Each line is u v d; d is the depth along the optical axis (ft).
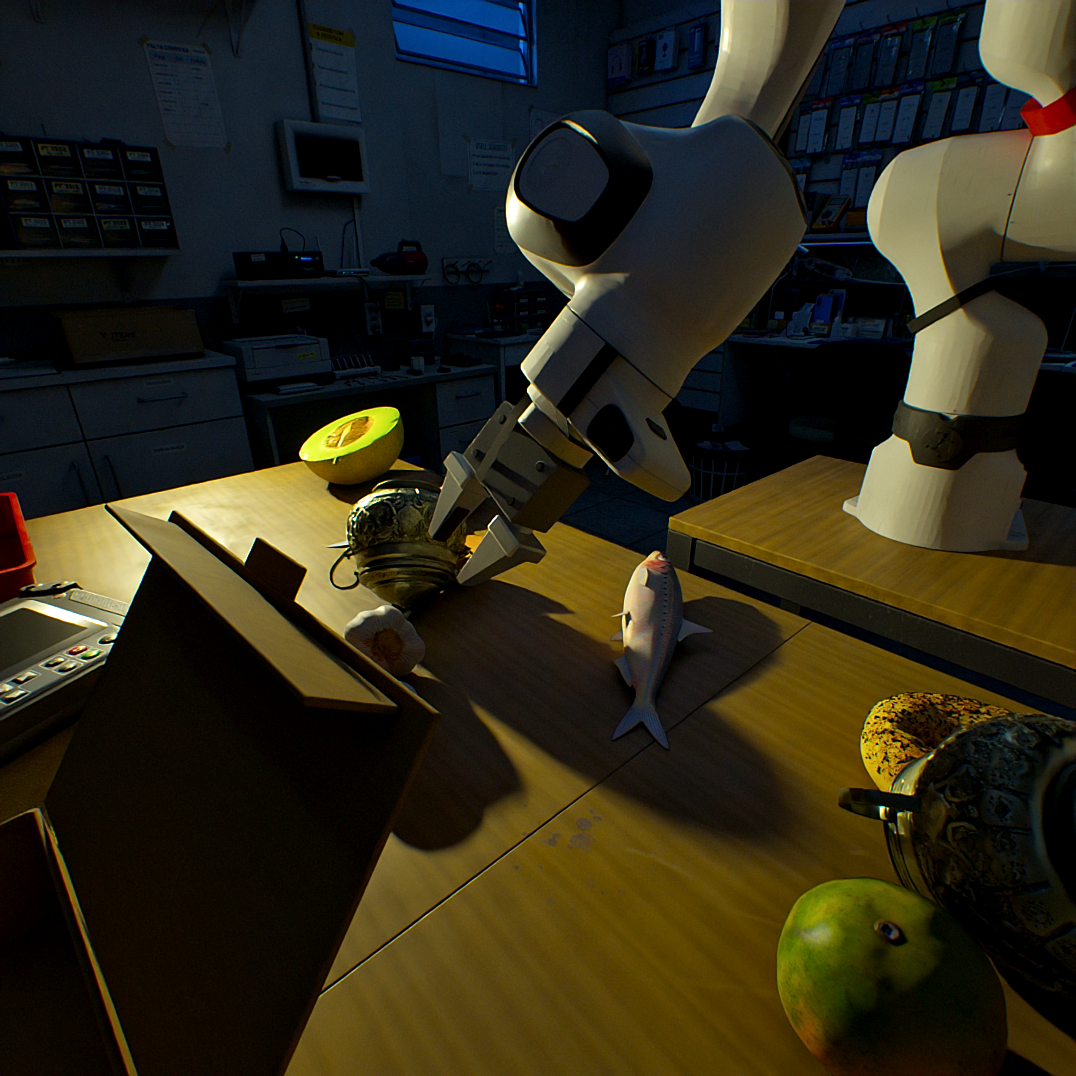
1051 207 1.775
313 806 0.596
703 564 2.477
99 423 6.458
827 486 2.833
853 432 8.595
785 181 1.058
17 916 0.998
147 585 0.963
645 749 1.378
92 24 6.549
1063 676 1.687
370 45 8.375
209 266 7.929
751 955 0.971
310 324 8.863
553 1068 0.839
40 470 6.252
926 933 0.781
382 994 0.927
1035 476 8.424
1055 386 7.999
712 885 1.079
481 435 1.411
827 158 9.084
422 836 1.179
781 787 1.275
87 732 0.951
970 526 2.177
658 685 1.536
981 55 1.723
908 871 0.964
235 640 0.763
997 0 1.611
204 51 7.230
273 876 0.603
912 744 1.212
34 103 6.445
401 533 1.775
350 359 8.670
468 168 9.855
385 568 1.772
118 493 6.663
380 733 0.568
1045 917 0.768
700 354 1.223
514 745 1.395
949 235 1.938
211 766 0.720
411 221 9.508
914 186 1.959
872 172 8.669
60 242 6.507
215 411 7.159
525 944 0.991
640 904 1.049
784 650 1.713
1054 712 5.907
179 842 0.718
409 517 1.775
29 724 1.357
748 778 1.298
